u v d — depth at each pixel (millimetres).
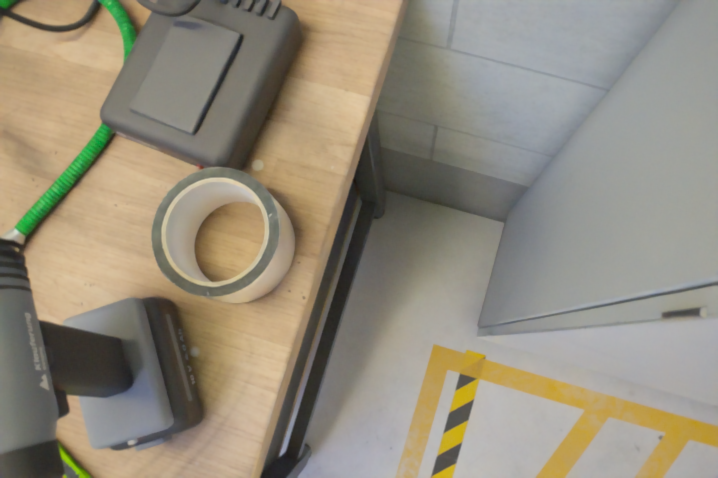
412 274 1395
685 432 1287
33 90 572
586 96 698
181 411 457
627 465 1283
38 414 288
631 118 541
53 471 288
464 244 1400
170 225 473
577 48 605
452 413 1330
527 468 1297
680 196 377
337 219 549
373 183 1092
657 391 1309
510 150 943
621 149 547
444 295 1381
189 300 522
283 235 472
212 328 516
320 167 537
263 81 507
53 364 336
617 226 495
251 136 524
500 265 1184
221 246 529
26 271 324
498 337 1022
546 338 734
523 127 841
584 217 617
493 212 1342
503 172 1057
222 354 511
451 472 1306
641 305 397
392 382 1352
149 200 542
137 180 546
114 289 528
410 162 1162
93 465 500
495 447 1310
